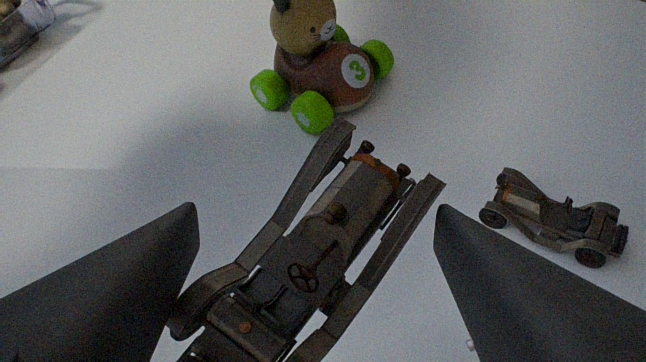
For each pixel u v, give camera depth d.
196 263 0.310
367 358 0.260
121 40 0.487
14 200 0.362
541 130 0.350
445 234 0.125
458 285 0.112
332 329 0.129
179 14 0.505
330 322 0.130
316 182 0.139
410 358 0.258
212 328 0.116
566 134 0.345
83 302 0.079
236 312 0.115
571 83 0.378
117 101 0.424
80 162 0.380
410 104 0.381
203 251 0.315
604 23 0.425
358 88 0.359
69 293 0.081
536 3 0.453
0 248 0.333
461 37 0.429
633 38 0.408
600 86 0.373
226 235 0.321
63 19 0.533
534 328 0.076
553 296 0.082
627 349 0.066
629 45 0.402
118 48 0.478
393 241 0.132
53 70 0.468
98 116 0.414
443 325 0.267
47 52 0.492
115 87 0.437
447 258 0.123
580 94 0.370
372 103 0.386
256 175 0.351
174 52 0.461
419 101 0.382
